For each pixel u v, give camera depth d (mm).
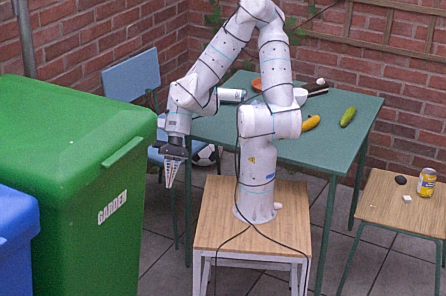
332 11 3042
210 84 2155
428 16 2836
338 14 3034
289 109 2031
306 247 2079
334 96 2754
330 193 2310
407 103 3068
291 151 2319
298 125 2024
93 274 1914
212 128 2457
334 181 2280
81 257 1808
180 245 2949
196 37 3486
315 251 2943
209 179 2424
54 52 2543
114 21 2849
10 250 1462
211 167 3570
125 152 1747
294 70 3282
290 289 2693
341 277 2790
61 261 1764
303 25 3146
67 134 1750
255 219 2190
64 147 1686
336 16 3043
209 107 2250
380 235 3067
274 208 2223
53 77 2583
